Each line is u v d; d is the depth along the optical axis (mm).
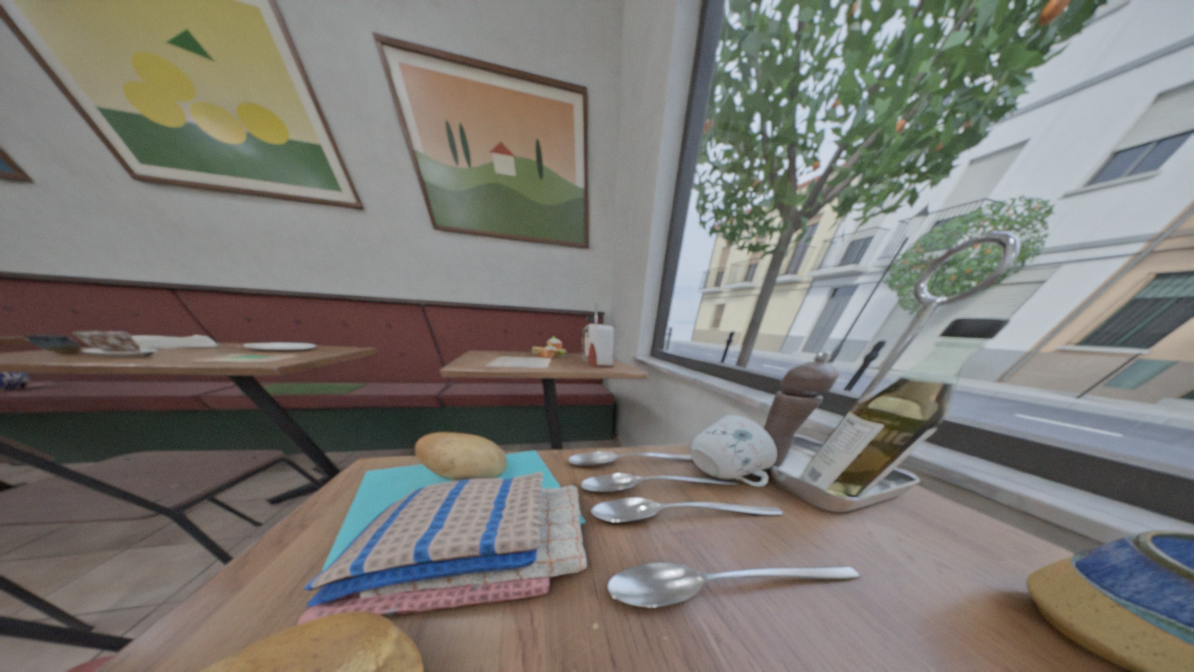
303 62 1014
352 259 1399
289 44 978
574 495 241
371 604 157
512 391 1729
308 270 1393
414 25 1009
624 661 146
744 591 189
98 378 1444
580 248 1561
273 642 97
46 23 879
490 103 1159
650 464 354
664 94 911
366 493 264
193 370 740
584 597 179
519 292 1645
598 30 1095
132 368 711
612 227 1526
